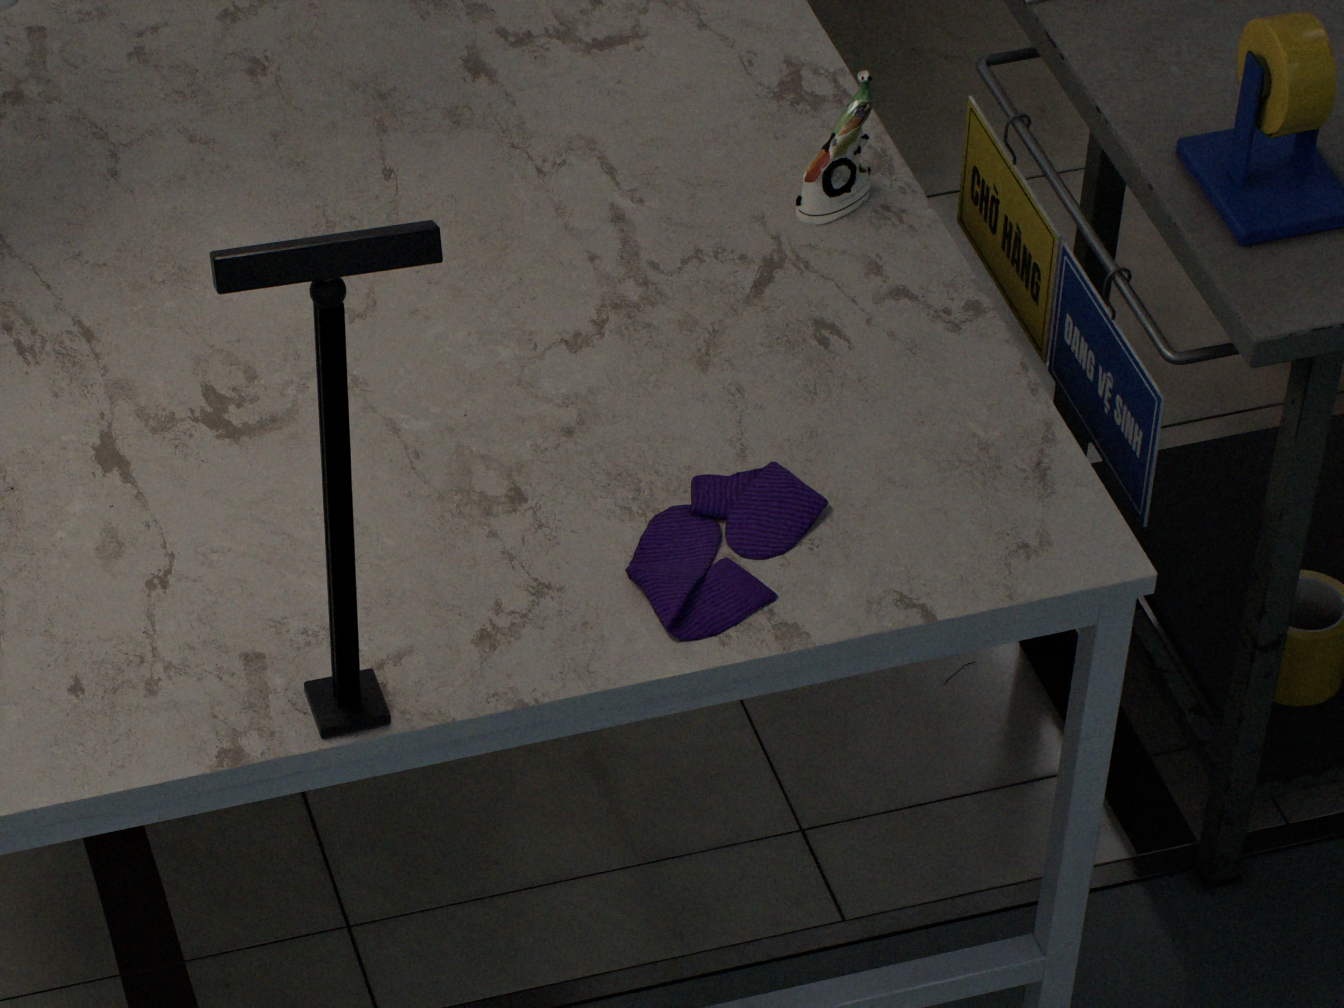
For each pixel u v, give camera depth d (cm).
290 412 332.8
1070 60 354.2
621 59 370.4
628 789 397.0
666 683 308.1
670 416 331.2
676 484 324.7
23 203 355.8
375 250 271.5
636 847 390.9
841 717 404.0
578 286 344.8
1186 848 389.0
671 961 379.4
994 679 407.6
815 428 329.6
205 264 348.4
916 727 402.6
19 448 330.2
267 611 314.4
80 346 340.2
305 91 367.8
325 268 271.3
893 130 479.9
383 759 306.9
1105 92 350.4
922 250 347.4
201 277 347.0
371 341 339.7
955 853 389.2
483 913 384.7
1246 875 386.1
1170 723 402.2
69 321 342.8
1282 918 381.7
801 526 319.5
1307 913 382.1
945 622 312.1
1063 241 462.6
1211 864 382.7
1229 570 395.9
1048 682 407.1
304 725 304.5
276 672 309.1
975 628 313.6
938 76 488.2
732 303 342.4
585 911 384.6
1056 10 360.1
